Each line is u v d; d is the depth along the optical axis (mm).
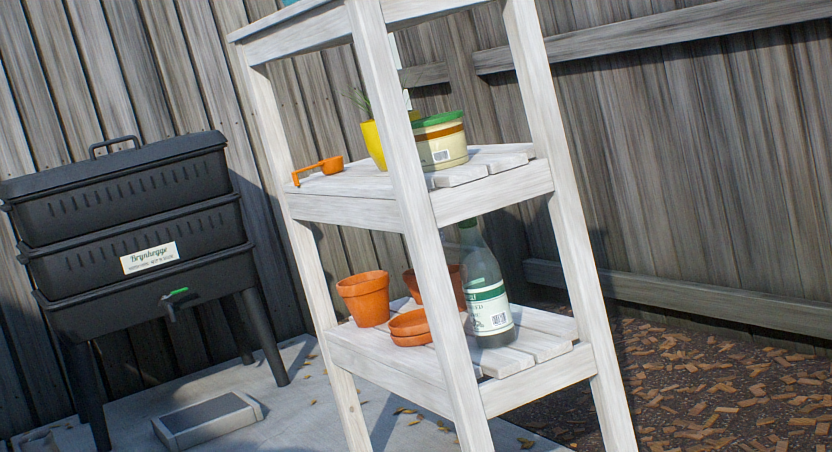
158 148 2728
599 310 1678
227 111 3356
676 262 2548
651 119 2470
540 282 3109
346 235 3558
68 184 2632
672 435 1989
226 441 2571
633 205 2637
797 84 2030
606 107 2614
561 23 2678
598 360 1682
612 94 2577
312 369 3020
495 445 2135
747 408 2028
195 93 3310
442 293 1553
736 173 2264
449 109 3388
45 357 3151
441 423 2322
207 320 3358
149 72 3244
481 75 3087
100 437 2707
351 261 3571
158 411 2977
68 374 3009
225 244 2832
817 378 2088
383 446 2281
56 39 3121
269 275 3442
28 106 3098
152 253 2742
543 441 2095
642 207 2616
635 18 2399
